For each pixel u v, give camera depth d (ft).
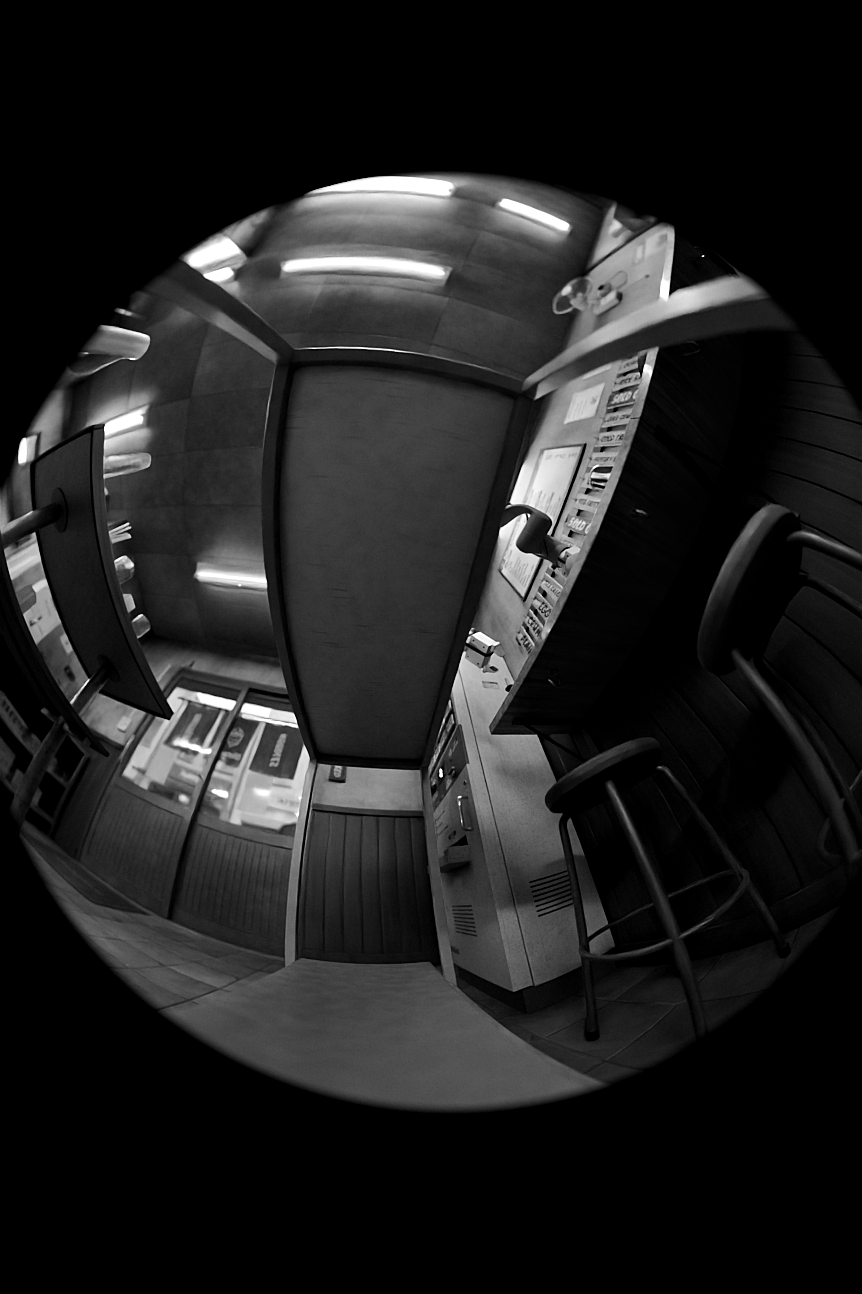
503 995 0.985
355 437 1.124
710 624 0.753
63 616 0.893
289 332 2.453
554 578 3.779
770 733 0.861
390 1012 0.326
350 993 0.445
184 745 4.496
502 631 5.345
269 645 7.182
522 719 2.582
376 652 2.003
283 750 5.753
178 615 5.882
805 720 0.508
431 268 1.814
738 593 0.613
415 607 1.822
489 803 2.495
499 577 5.853
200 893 2.003
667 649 1.872
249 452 4.026
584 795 1.422
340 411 1.015
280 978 0.419
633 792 1.881
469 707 3.660
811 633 0.650
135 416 1.913
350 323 2.683
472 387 1.027
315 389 0.901
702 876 0.910
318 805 4.411
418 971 0.812
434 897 1.732
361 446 1.162
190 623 6.151
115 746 2.795
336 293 2.033
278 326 2.248
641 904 1.246
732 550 0.606
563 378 0.699
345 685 2.163
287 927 1.128
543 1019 0.543
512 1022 0.590
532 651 2.188
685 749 1.512
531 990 0.870
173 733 4.543
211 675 5.957
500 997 0.993
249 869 2.920
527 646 4.151
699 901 0.802
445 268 1.883
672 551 1.654
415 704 2.410
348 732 2.556
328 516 1.368
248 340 0.408
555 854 2.070
